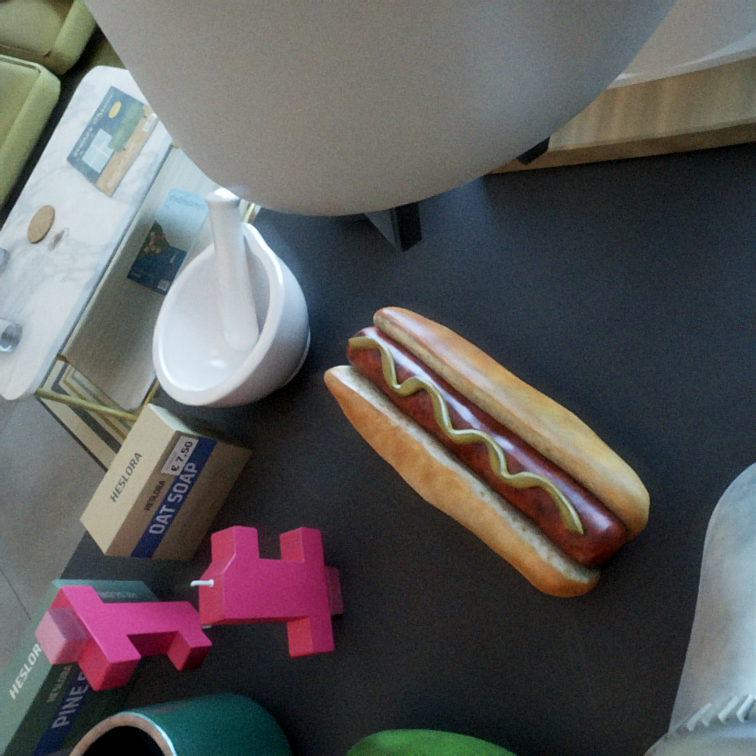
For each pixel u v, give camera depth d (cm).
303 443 34.6
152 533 33.6
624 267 27.6
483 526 23.0
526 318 29.4
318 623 28.0
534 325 29.1
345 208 7.2
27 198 157.0
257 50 5.0
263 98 5.5
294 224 40.8
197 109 5.9
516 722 24.4
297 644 27.5
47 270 139.7
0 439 212.5
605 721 22.9
